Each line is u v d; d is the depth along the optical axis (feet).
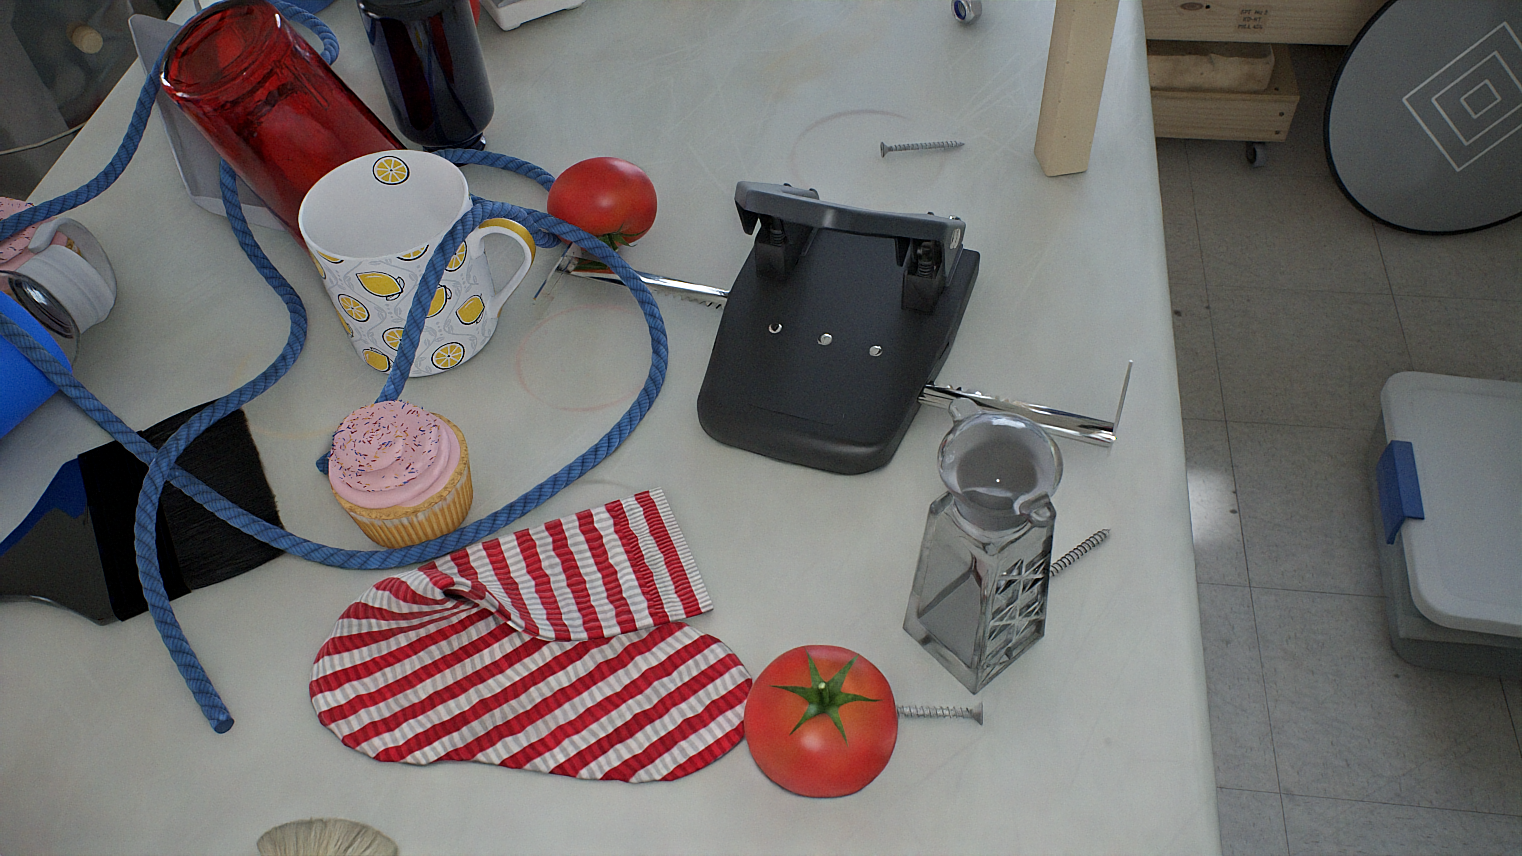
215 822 1.632
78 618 1.843
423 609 1.692
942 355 2.043
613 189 2.150
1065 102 2.255
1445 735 5.323
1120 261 2.228
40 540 1.898
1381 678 5.505
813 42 2.706
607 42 2.741
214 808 1.644
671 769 1.636
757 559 1.857
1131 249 2.247
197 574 1.844
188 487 1.912
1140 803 1.593
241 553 1.870
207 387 2.131
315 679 1.735
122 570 1.853
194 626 1.826
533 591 1.809
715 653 1.744
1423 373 5.971
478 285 2.068
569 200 2.155
